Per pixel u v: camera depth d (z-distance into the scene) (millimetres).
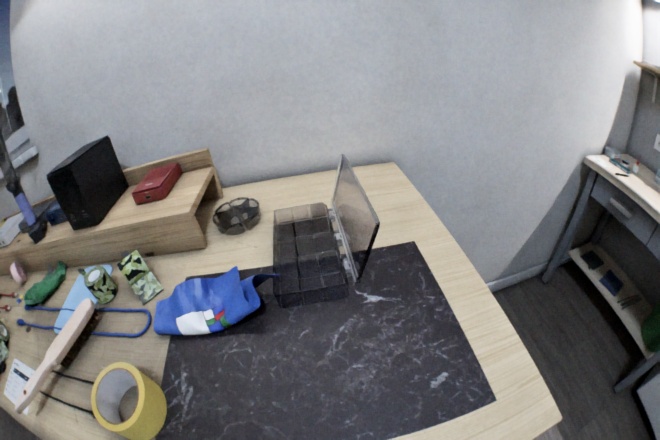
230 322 329
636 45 535
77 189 372
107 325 329
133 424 173
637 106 731
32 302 329
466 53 586
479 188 854
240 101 580
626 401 515
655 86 556
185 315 329
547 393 212
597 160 798
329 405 253
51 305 343
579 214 952
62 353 230
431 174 790
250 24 480
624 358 700
